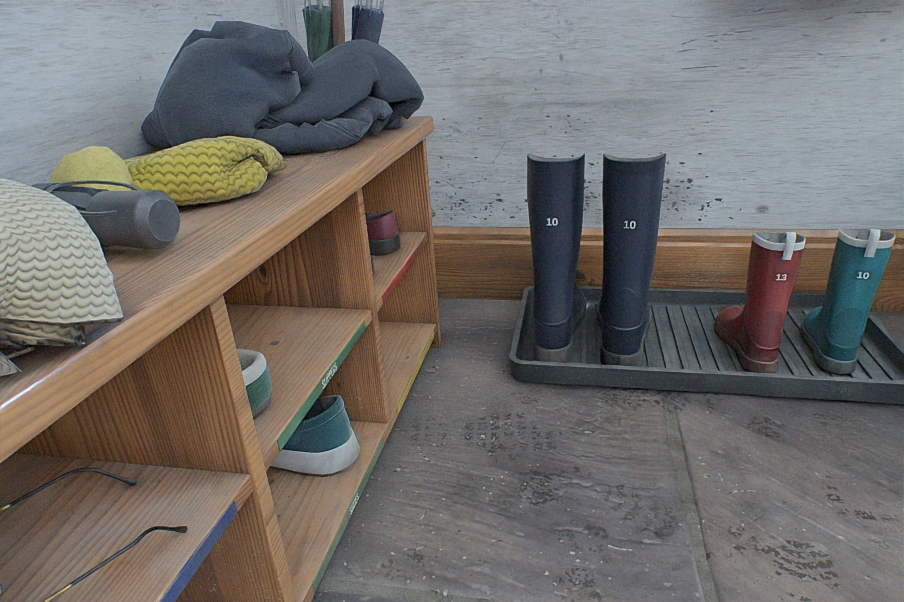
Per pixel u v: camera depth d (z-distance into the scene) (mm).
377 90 889
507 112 1284
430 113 1316
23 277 277
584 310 1293
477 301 1455
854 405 1007
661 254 1333
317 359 721
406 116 948
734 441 938
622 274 1026
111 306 309
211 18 1061
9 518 507
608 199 988
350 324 801
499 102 1279
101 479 545
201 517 495
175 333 488
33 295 282
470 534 797
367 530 813
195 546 467
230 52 754
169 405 523
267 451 569
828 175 1220
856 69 1134
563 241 1032
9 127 696
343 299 844
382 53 928
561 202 997
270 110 778
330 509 767
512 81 1256
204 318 476
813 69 1147
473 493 865
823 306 1111
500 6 1200
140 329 367
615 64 1206
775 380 1016
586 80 1228
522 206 1366
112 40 842
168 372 507
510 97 1270
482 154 1333
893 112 1153
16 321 291
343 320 814
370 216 1067
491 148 1323
